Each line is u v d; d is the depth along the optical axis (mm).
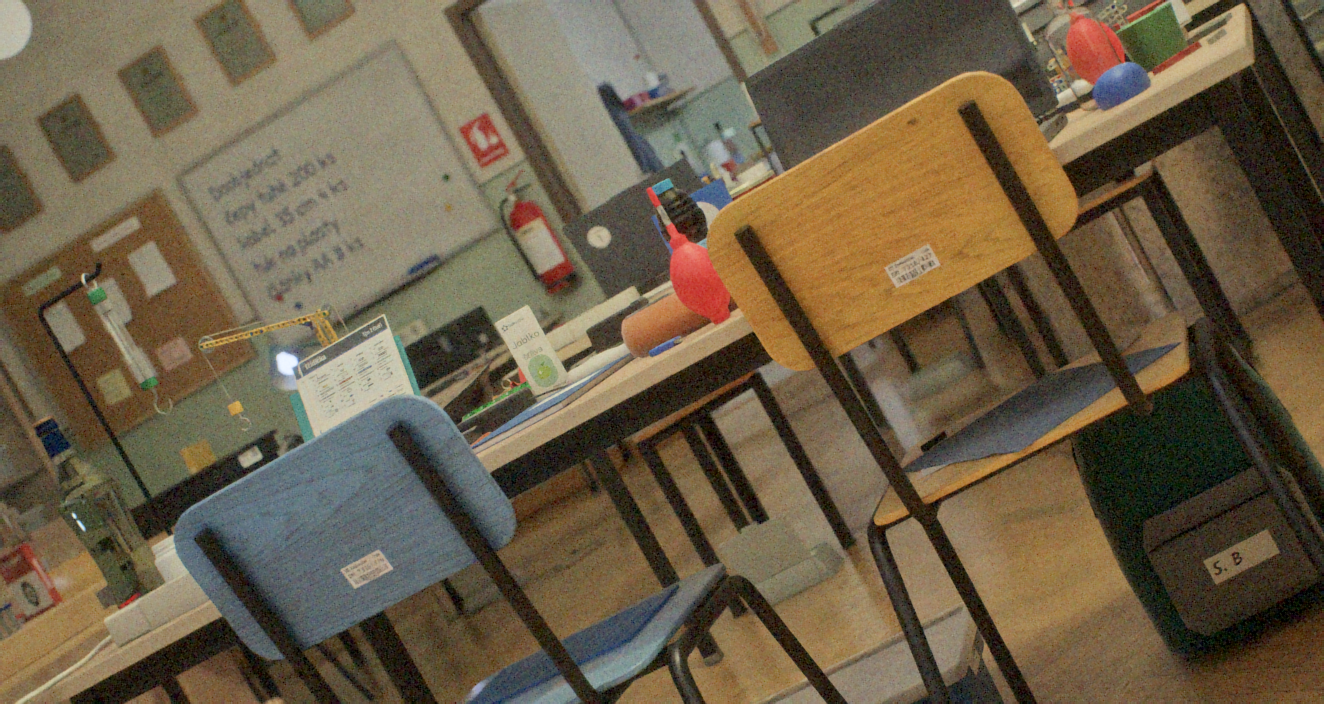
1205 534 2771
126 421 9791
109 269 9636
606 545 7149
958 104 2152
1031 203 2170
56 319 9753
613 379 2417
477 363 7239
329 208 9322
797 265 2234
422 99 9111
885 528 2428
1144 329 2597
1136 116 2151
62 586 6411
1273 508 2758
